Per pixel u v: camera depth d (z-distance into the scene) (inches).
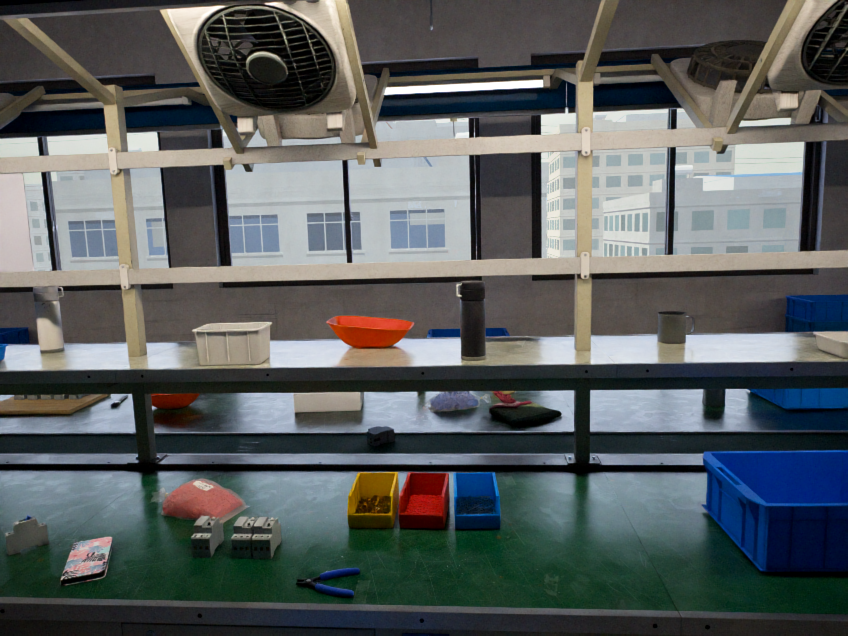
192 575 51.41
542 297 201.46
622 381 70.33
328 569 51.70
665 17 186.64
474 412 94.34
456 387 71.97
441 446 80.06
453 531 57.54
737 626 43.74
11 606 48.21
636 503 62.15
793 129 64.69
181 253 209.00
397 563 52.31
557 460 72.84
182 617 47.16
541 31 189.98
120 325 214.38
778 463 59.14
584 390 70.82
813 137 64.64
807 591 46.68
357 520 58.28
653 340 75.03
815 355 64.25
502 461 73.04
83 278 73.21
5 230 73.30
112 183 71.78
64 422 95.53
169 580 50.77
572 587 48.10
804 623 43.32
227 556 54.28
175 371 66.51
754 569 49.82
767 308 196.31
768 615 43.90
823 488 59.27
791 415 88.37
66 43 202.06
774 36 54.67
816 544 48.67
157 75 201.19
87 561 52.92
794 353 65.50
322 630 47.16
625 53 191.71
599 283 199.37
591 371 62.94
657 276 200.49
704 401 94.56
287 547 55.52
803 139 64.75
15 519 62.74
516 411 90.73
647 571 49.99
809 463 58.99
